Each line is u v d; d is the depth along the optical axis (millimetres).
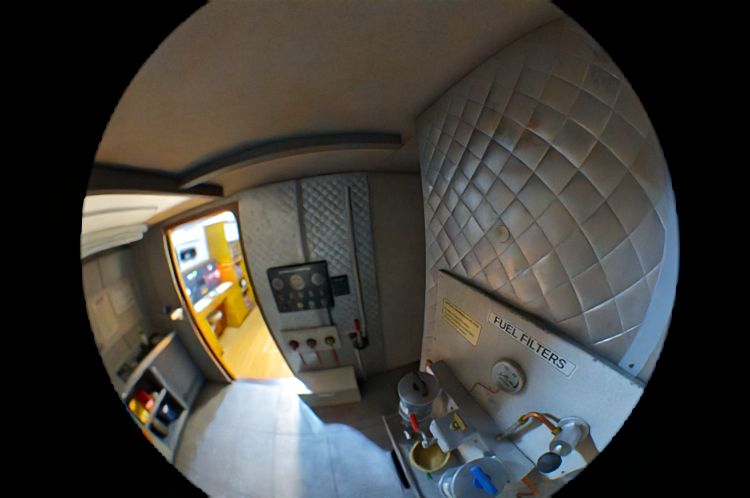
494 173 224
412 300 1475
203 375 881
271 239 1022
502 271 243
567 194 110
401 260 1359
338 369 1347
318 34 92
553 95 70
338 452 639
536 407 106
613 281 54
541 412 92
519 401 145
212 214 838
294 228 1059
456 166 314
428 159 409
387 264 1332
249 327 2271
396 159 875
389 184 1207
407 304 1469
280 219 1017
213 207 836
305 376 1216
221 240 2243
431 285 507
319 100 273
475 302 296
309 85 211
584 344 78
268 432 667
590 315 80
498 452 101
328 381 1189
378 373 1557
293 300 1081
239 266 2829
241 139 318
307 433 778
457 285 354
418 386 320
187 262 1542
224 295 1976
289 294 1065
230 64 76
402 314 1478
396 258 1343
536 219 166
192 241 1644
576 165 86
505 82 124
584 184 83
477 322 289
